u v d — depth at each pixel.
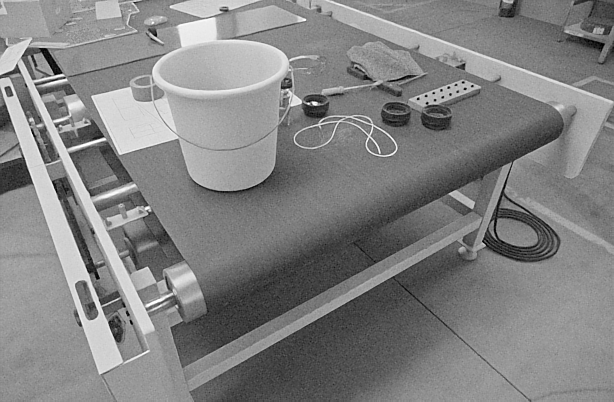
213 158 0.990
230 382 1.597
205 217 0.998
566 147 1.511
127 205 2.400
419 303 1.839
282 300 1.873
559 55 3.792
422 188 1.105
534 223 2.172
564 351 1.650
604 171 2.500
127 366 0.792
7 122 2.755
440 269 1.978
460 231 1.806
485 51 3.913
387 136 1.242
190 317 0.879
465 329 1.736
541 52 3.855
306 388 1.570
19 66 1.731
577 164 1.500
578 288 1.872
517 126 1.269
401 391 1.551
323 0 2.310
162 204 1.039
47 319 1.836
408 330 1.740
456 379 1.578
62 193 1.433
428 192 1.117
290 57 1.713
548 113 1.322
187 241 0.940
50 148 1.737
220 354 1.393
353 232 1.026
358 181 1.084
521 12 4.627
